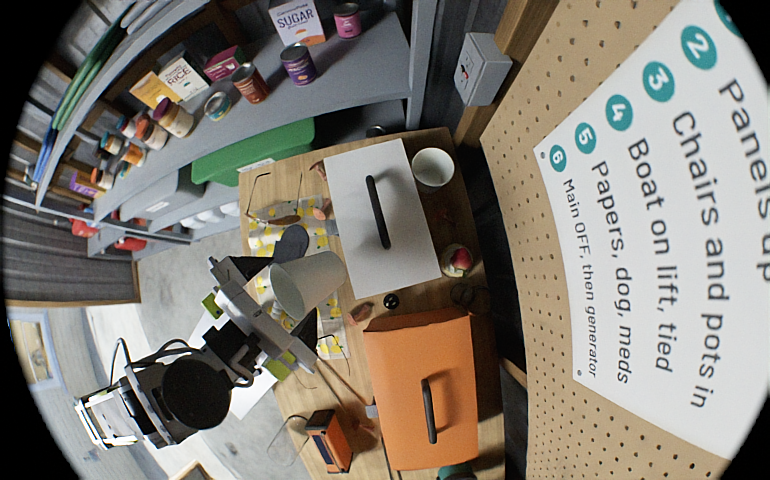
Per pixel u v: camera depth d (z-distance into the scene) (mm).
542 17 187
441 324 430
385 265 472
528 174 277
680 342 80
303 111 554
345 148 604
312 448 510
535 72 196
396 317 534
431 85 915
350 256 472
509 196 342
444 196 590
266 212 583
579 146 172
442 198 590
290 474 1245
